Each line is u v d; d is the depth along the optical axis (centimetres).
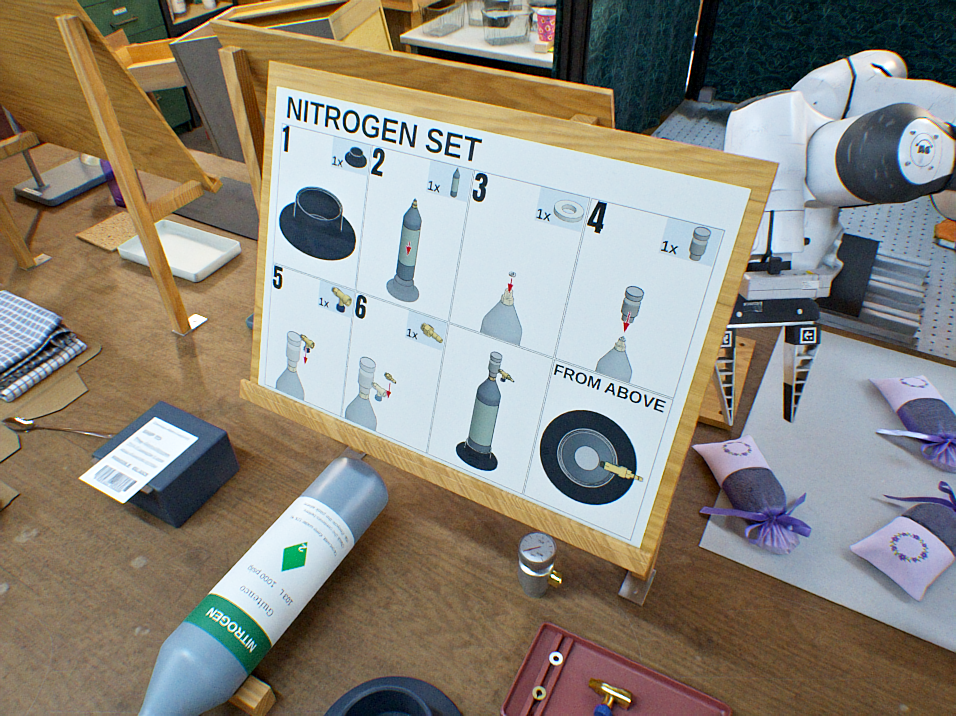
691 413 53.8
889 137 70.4
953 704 69.6
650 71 190.8
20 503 89.7
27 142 122.7
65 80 100.7
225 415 101.1
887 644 74.3
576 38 126.9
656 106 200.7
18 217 145.0
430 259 60.8
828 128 78.4
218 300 122.2
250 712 68.9
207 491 88.8
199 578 81.2
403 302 63.2
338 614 77.6
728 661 73.1
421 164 58.8
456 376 62.7
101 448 86.5
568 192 53.7
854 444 95.2
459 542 84.4
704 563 81.9
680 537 84.6
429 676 72.3
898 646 74.1
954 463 90.7
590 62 150.5
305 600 73.1
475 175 56.9
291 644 75.1
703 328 51.6
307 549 73.4
